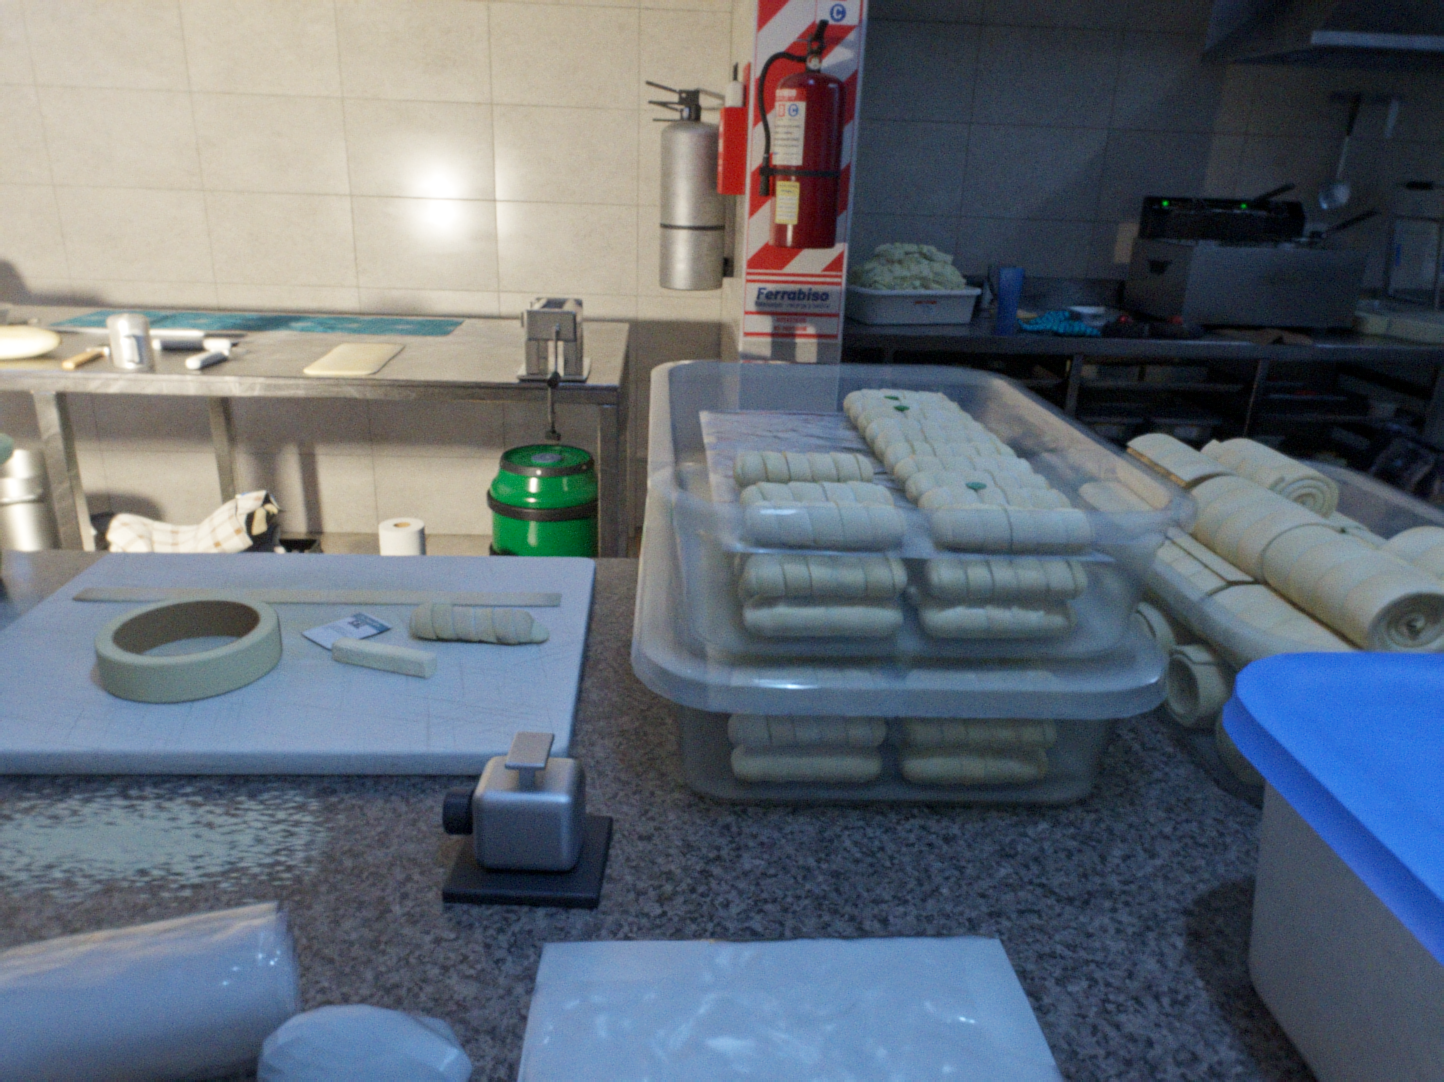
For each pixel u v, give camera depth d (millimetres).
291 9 3095
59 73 3123
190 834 486
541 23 3142
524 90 3205
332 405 3517
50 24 3076
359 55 3147
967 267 3463
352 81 3171
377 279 3380
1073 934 445
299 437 3550
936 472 553
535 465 3060
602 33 3160
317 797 518
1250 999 413
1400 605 506
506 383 1992
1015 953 433
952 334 2883
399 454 3588
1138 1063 381
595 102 3227
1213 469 693
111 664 565
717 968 414
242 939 424
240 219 3294
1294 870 374
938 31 3206
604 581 793
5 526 2382
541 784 453
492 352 2275
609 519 2100
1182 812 533
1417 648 517
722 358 3361
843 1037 384
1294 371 3648
